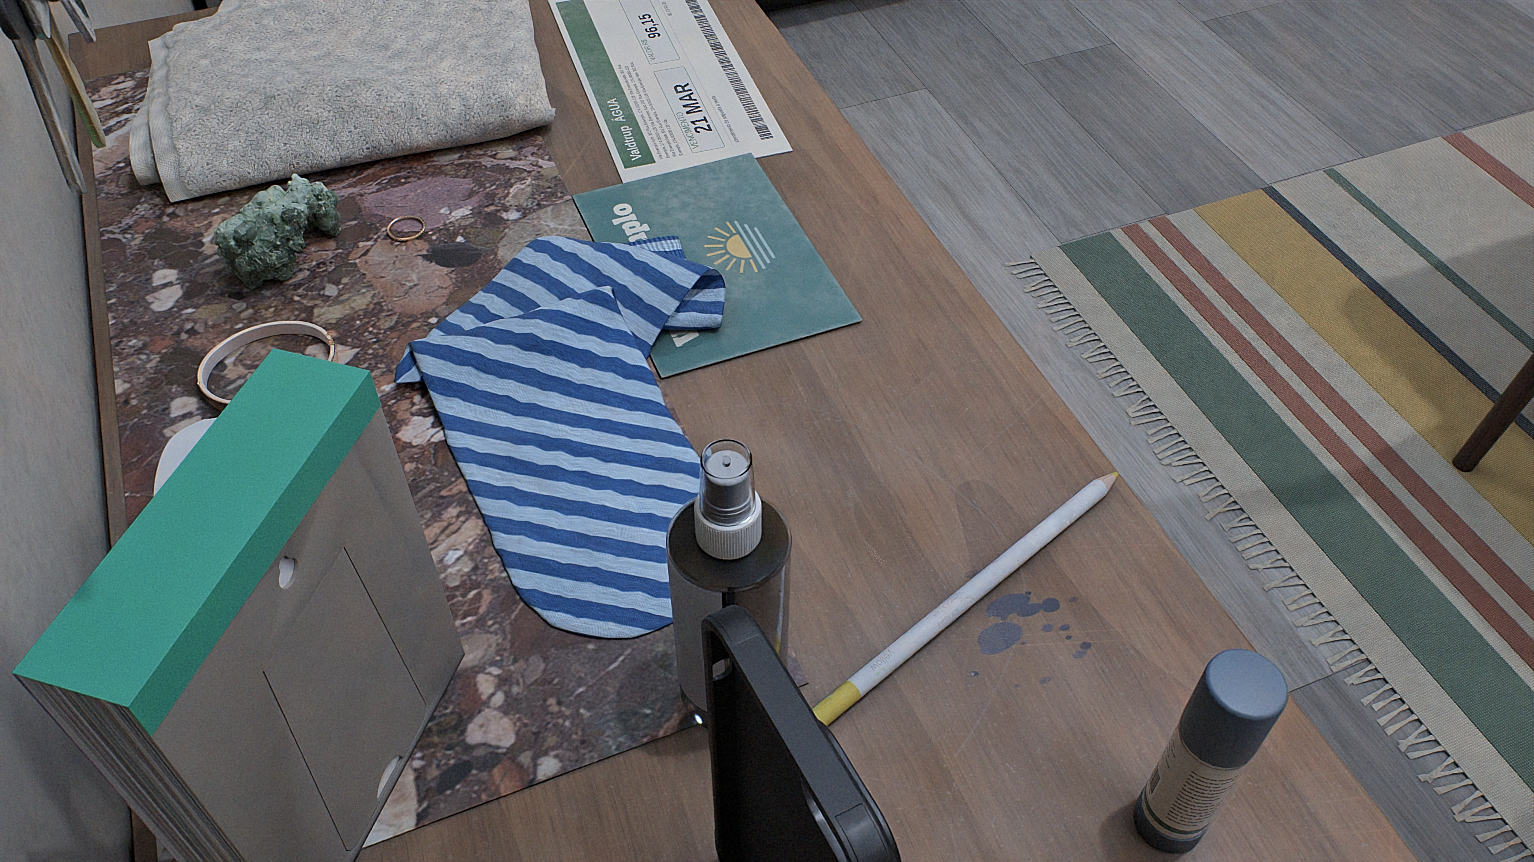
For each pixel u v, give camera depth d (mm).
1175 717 474
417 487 543
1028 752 464
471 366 575
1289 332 1756
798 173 695
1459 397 1676
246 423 353
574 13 802
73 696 300
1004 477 551
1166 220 1918
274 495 336
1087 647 493
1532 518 1541
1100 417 1652
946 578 515
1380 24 2303
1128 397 1676
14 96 615
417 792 450
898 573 516
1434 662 1405
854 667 487
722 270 637
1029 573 517
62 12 811
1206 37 2271
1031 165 2014
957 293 630
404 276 633
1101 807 450
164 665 304
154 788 336
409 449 557
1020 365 597
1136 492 1568
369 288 627
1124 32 2280
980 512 538
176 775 322
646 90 745
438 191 679
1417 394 1679
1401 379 1697
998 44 2251
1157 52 2237
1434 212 1935
